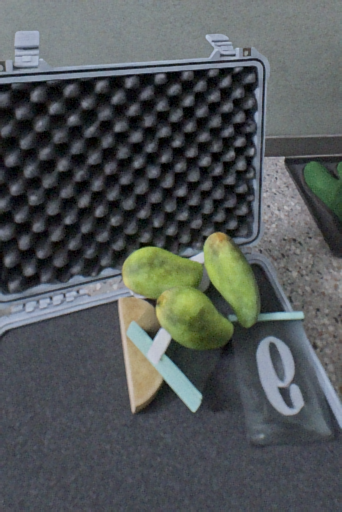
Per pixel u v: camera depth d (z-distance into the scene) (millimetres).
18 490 404
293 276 804
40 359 511
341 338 702
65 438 444
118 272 604
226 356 536
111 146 562
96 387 490
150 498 408
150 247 597
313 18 907
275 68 973
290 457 448
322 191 974
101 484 413
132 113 565
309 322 722
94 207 578
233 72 622
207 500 411
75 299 580
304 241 886
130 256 582
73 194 560
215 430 463
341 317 736
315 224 933
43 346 525
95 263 604
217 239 617
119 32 848
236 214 674
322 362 663
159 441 449
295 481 430
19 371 497
